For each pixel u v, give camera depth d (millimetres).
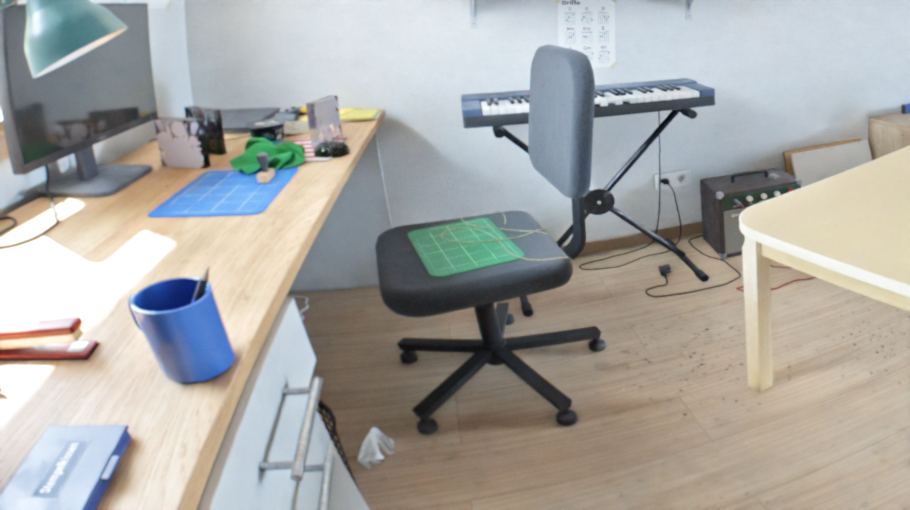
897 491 789
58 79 608
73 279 390
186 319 314
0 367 211
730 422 1045
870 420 1029
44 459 146
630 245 2068
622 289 1717
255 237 631
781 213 1195
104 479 159
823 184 1384
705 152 2243
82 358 272
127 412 236
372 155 1607
